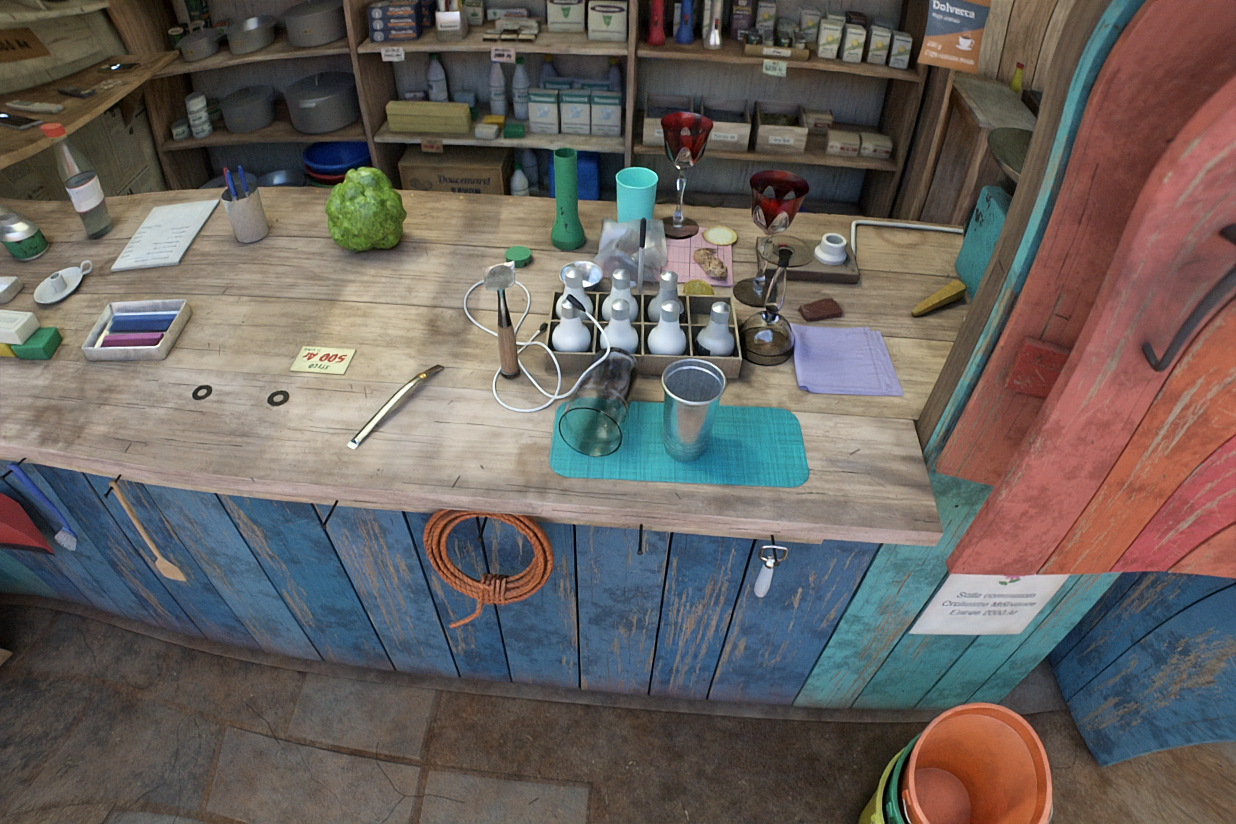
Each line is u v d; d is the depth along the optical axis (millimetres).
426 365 1065
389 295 1182
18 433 951
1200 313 470
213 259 1256
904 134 2380
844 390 1034
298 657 1651
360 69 2372
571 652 1483
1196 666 1190
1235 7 489
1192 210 449
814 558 1149
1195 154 421
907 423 996
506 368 1030
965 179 2325
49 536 1412
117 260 1255
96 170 2256
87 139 2181
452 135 2551
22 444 936
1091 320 549
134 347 1045
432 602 1372
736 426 985
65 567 1524
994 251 783
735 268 1250
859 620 1283
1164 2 489
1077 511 716
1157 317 521
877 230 1343
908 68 2256
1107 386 584
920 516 885
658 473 925
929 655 1374
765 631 1344
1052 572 805
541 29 2391
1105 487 685
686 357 1026
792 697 1562
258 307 1157
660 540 1147
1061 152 617
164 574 1302
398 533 1200
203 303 1165
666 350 1031
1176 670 1224
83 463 940
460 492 902
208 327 1122
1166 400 587
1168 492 684
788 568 1177
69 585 1603
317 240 1295
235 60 2323
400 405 1007
